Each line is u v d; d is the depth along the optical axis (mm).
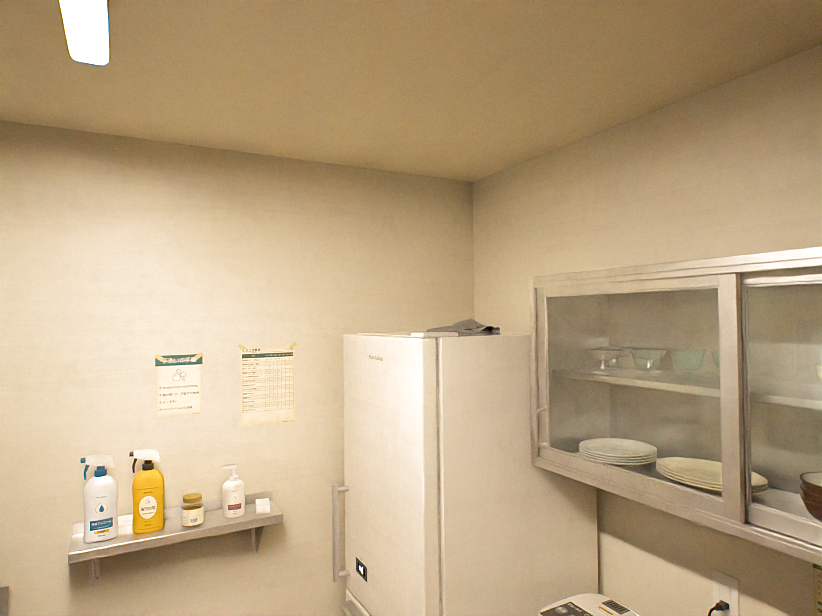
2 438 1614
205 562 1877
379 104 1541
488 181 2340
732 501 1095
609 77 1384
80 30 1011
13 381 1629
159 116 1612
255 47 1208
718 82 1422
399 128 1740
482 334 1672
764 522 1064
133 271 1788
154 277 1817
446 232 2374
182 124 1680
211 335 1900
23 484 1636
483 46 1217
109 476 1662
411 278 2286
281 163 2030
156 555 1804
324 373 2095
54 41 1172
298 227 2057
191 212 1877
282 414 2014
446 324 2365
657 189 1603
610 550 1763
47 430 1667
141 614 1780
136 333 1789
